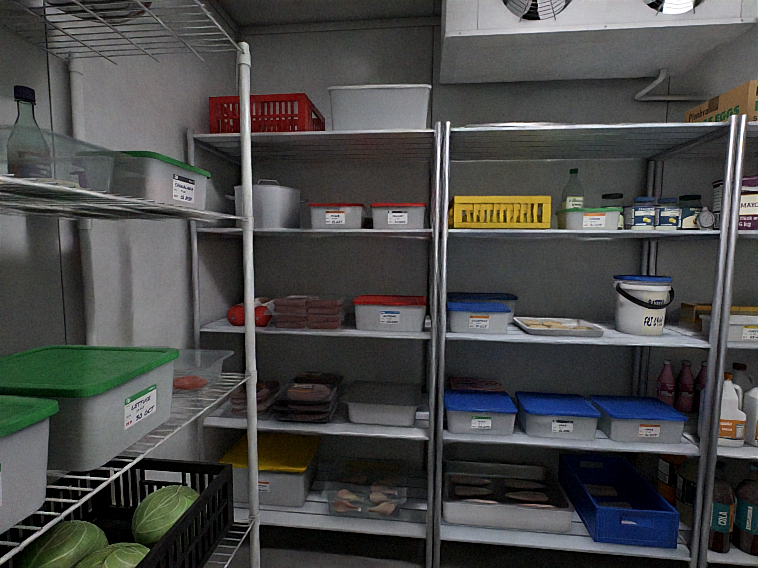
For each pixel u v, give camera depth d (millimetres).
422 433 1512
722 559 1414
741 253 1757
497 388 1735
